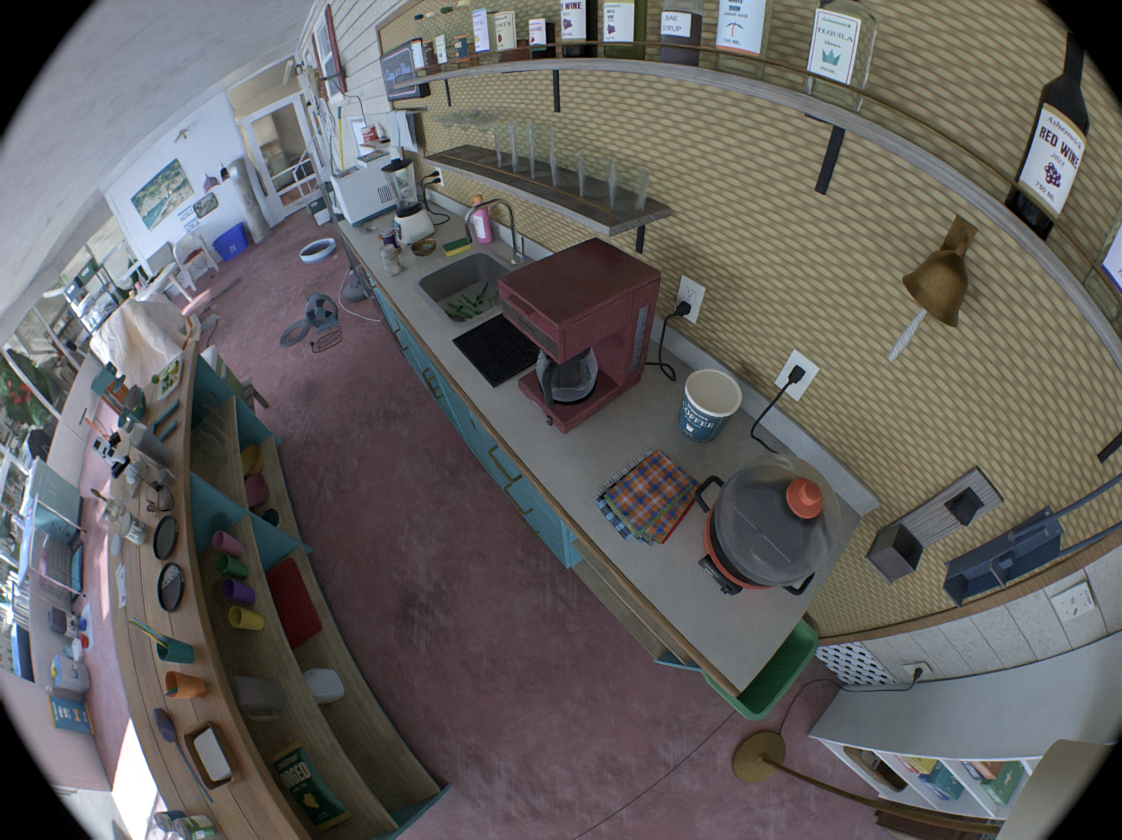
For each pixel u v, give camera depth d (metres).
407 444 1.899
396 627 1.353
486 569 1.524
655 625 0.950
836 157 0.376
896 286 0.422
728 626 0.599
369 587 1.451
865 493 0.663
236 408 1.536
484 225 1.317
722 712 1.121
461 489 1.748
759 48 0.278
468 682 1.234
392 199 1.674
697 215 0.682
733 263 0.687
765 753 0.956
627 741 1.084
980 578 0.412
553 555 1.561
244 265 3.635
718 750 1.020
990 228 0.225
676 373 0.960
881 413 0.563
